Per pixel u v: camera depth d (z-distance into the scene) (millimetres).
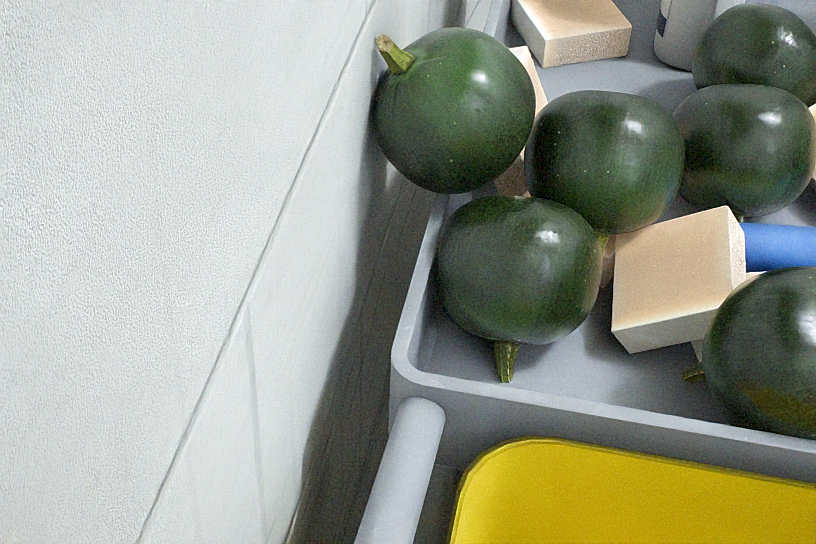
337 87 547
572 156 631
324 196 558
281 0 425
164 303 350
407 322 593
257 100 415
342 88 559
